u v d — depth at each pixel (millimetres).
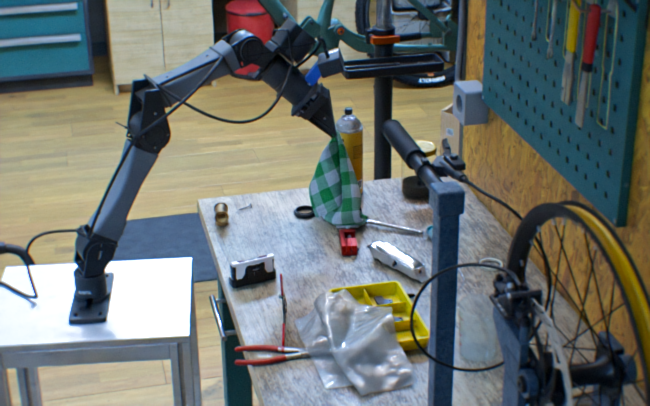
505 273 1536
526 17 2132
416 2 3917
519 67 2191
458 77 2559
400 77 5807
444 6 6050
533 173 2225
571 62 1889
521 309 1356
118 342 2218
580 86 1846
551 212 1372
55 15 5726
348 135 2485
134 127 2250
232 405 2689
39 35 5748
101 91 5882
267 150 5147
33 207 4635
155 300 2348
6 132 5382
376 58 3659
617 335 1942
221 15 6484
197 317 3843
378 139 3804
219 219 2420
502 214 2414
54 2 5699
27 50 5764
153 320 2277
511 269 1523
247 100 5737
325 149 2405
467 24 2512
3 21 5679
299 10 5845
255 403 3394
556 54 2019
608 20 1813
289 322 2072
